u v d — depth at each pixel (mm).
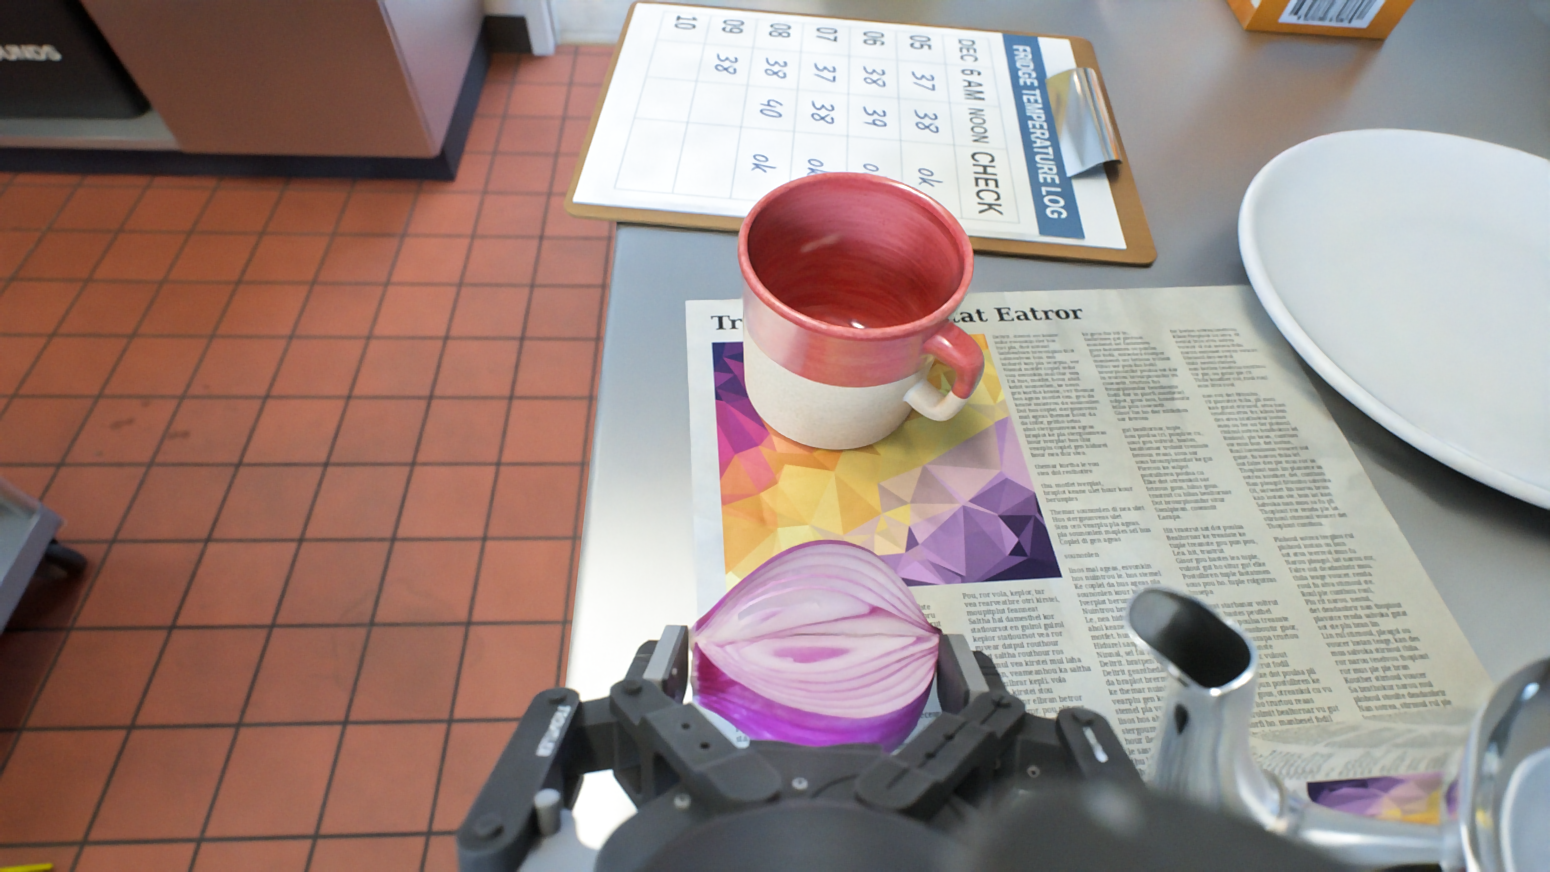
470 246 1665
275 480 1325
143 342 1478
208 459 1342
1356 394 329
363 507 1304
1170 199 437
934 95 474
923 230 307
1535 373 364
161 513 1280
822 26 513
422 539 1276
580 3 2247
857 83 477
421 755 1091
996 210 415
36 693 1113
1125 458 335
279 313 1535
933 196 419
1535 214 427
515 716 1126
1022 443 337
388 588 1226
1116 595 298
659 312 371
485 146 1858
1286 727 273
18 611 1178
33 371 1429
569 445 1392
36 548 1079
